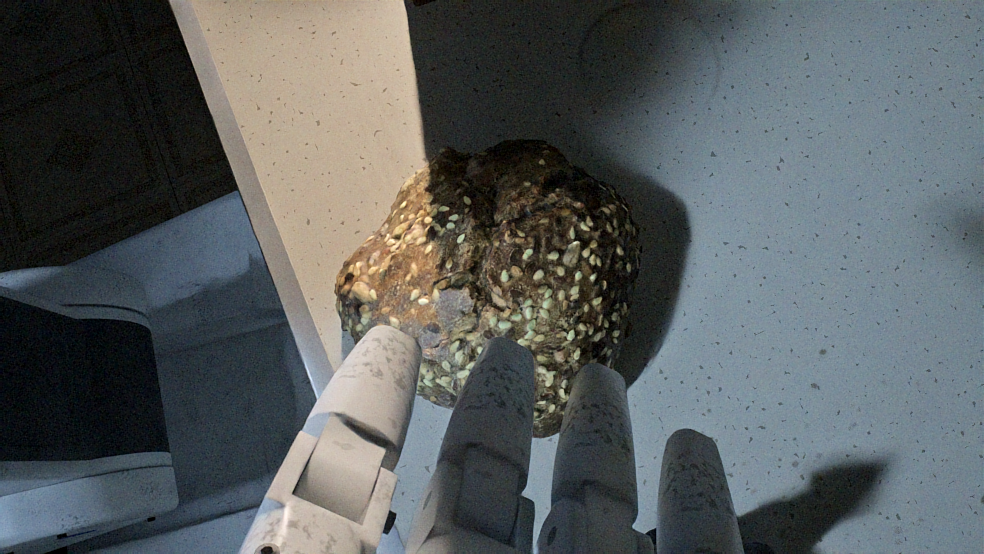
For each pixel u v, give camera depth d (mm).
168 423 874
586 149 299
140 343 576
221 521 771
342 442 92
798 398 273
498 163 271
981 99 305
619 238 259
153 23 1358
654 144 300
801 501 263
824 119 302
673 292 284
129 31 1354
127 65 1336
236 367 891
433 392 254
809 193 294
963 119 302
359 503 86
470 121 302
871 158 298
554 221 248
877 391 274
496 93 306
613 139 300
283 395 883
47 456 450
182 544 765
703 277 285
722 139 300
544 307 241
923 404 272
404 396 103
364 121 303
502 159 274
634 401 273
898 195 294
